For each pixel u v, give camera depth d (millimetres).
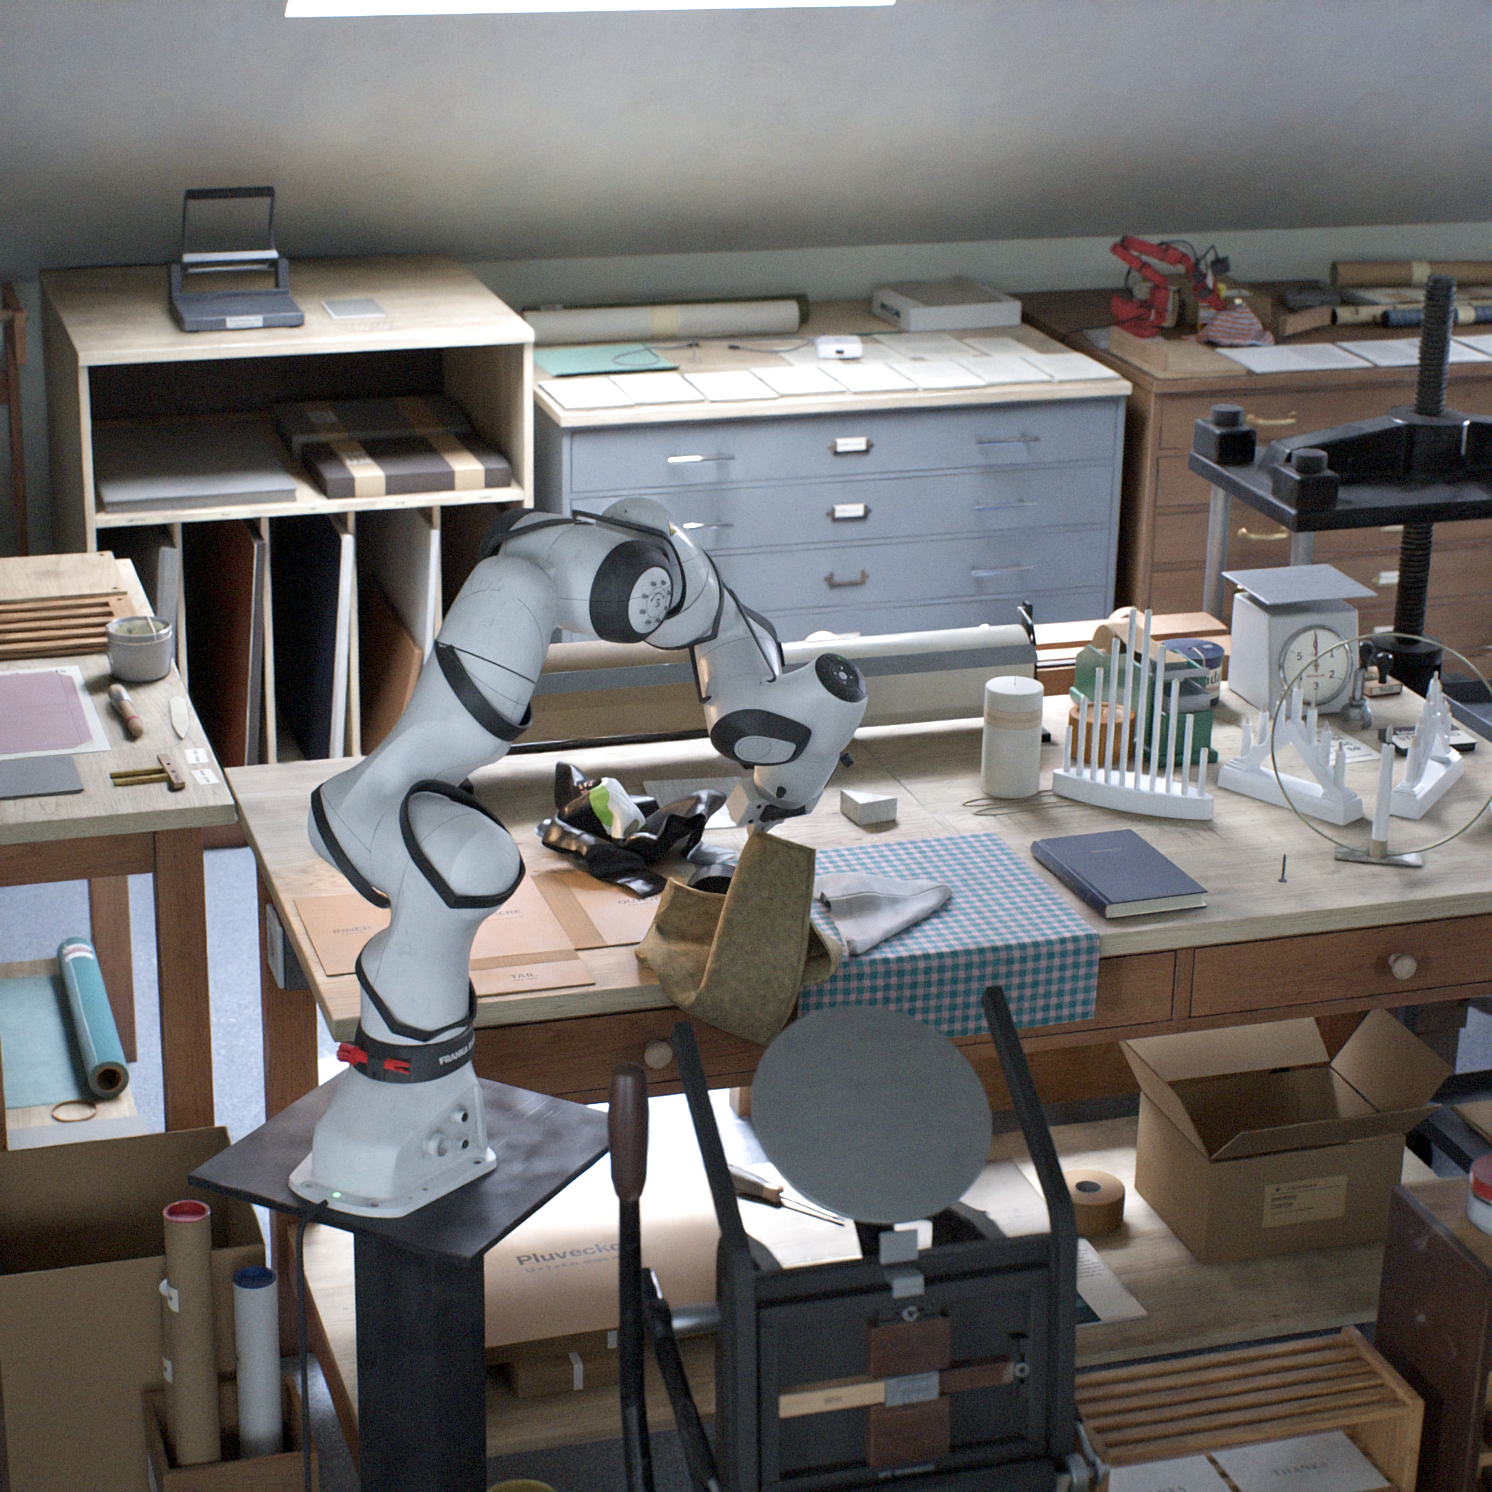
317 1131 3136
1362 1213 4492
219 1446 3798
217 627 6677
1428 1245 2647
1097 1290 4354
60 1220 4226
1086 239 7507
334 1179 3121
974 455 6581
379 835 3074
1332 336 7091
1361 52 6671
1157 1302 4337
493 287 7109
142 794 4250
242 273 6678
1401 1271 2697
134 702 4601
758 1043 3757
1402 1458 2644
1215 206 7432
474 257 7045
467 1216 3096
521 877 3067
